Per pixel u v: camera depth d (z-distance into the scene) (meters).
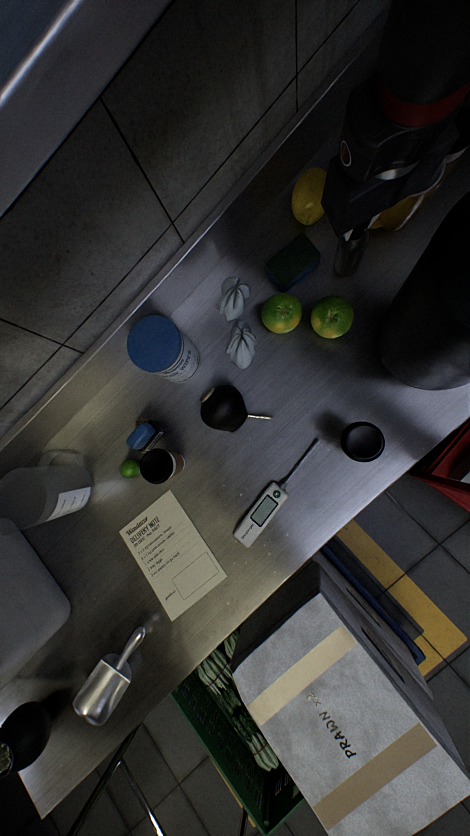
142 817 1.466
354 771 0.774
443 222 0.368
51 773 0.683
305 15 0.488
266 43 0.475
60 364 0.635
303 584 0.938
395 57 0.268
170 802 1.446
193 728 1.124
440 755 0.742
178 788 1.444
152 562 0.676
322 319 0.589
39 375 0.619
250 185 0.611
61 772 0.679
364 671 0.786
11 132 0.134
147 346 0.577
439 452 1.237
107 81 0.144
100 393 0.746
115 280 0.577
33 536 0.747
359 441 0.512
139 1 0.134
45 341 0.570
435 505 1.324
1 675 0.549
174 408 0.702
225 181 0.594
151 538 0.682
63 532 0.731
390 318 0.522
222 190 0.604
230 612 0.634
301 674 0.814
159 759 1.472
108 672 0.670
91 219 0.470
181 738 1.459
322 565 1.089
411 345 0.472
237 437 0.664
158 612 0.666
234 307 0.671
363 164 0.342
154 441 0.681
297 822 1.335
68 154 0.398
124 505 0.706
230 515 0.652
